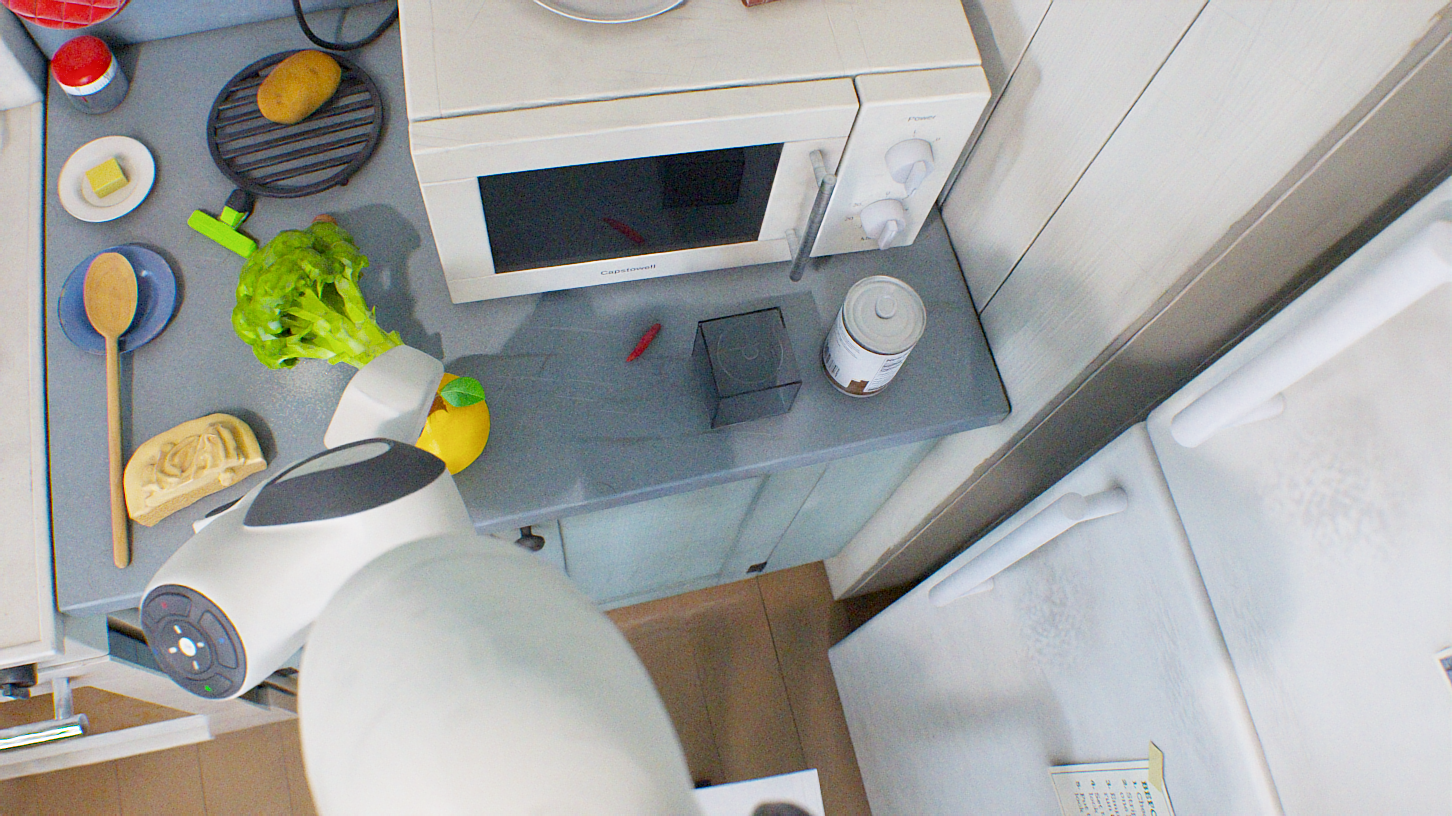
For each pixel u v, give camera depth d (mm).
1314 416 573
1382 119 580
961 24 878
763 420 1022
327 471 554
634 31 836
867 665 1583
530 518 975
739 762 1781
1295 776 641
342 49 1098
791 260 1087
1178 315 832
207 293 1002
